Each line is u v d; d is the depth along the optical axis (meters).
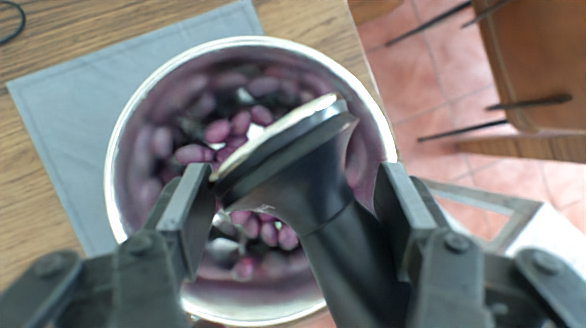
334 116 0.099
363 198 0.300
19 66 0.330
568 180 1.401
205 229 0.110
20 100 0.331
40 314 0.064
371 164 0.289
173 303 0.060
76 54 0.335
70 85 0.336
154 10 0.341
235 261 0.324
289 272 0.309
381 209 0.115
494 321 0.079
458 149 1.333
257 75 0.293
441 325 0.056
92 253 0.349
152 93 0.249
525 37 0.702
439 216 0.095
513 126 0.875
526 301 0.073
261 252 0.343
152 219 0.095
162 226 0.086
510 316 0.077
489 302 0.077
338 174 0.106
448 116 1.319
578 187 1.409
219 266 0.310
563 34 0.611
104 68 0.338
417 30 1.098
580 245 0.575
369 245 0.101
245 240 0.357
